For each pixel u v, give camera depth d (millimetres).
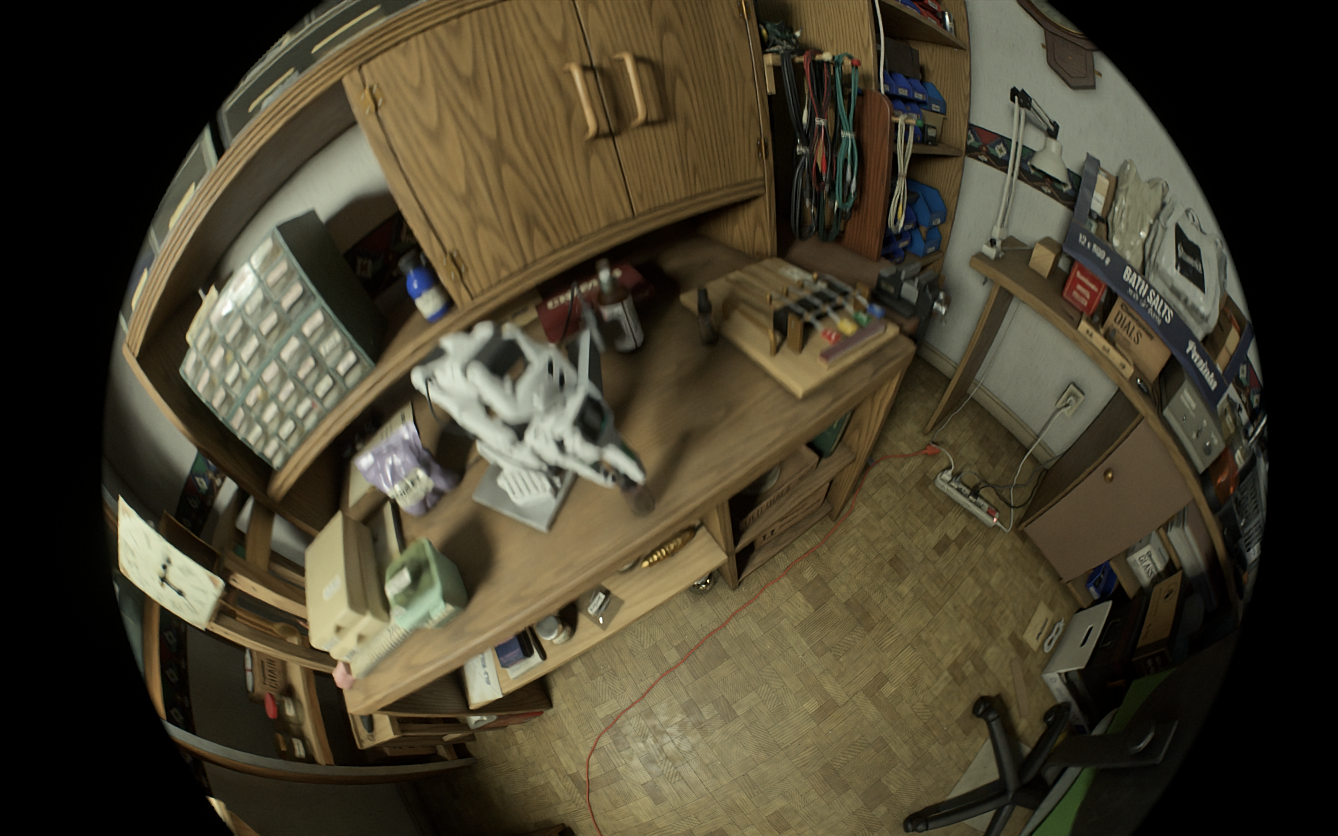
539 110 259
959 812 398
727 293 568
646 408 481
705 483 406
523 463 364
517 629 371
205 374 150
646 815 650
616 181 384
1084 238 302
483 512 436
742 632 911
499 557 396
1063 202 400
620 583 664
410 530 442
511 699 710
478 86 195
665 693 850
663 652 915
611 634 620
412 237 459
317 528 422
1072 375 684
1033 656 634
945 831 423
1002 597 772
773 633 895
